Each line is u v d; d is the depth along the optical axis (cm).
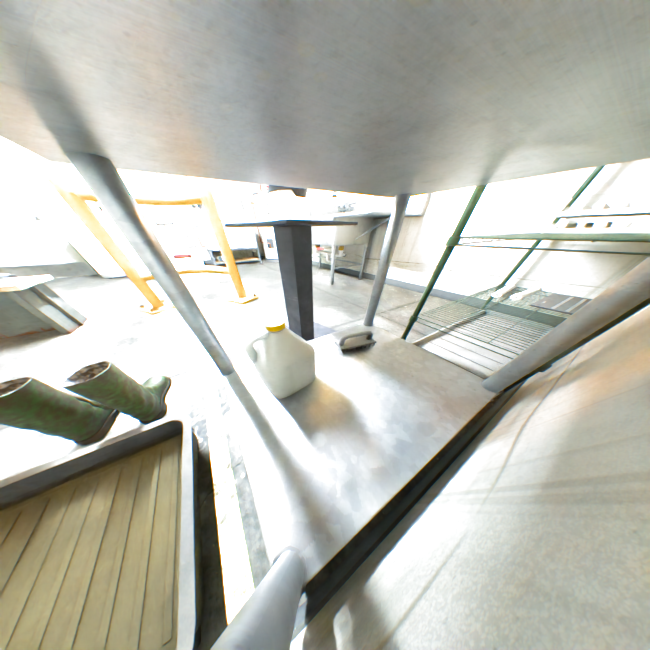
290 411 44.4
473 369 82.4
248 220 353.9
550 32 8.9
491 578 13.3
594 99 13.6
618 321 38.7
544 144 20.8
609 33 9.0
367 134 18.1
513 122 16.4
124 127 16.4
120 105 13.5
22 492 41.4
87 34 8.7
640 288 26.4
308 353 42.6
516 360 42.5
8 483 39.2
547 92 12.8
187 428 49.7
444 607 13.9
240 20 8.2
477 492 24.6
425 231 157.6
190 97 12.8
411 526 29.5
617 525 10.8
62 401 49.1
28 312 110.2
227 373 56.2
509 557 13.7
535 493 17.4
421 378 53.7
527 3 7.7
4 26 8.3
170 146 20.1
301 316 85.1
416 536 25.8
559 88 12.5
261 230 343.2
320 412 44.1
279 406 45.7
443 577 16.4
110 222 222.2
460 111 14.8
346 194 211.8
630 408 18.3
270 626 10.0
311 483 31.7
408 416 42.9
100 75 10.9
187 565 29.2
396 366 58.6
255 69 10.7
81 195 99.0
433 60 10.3
